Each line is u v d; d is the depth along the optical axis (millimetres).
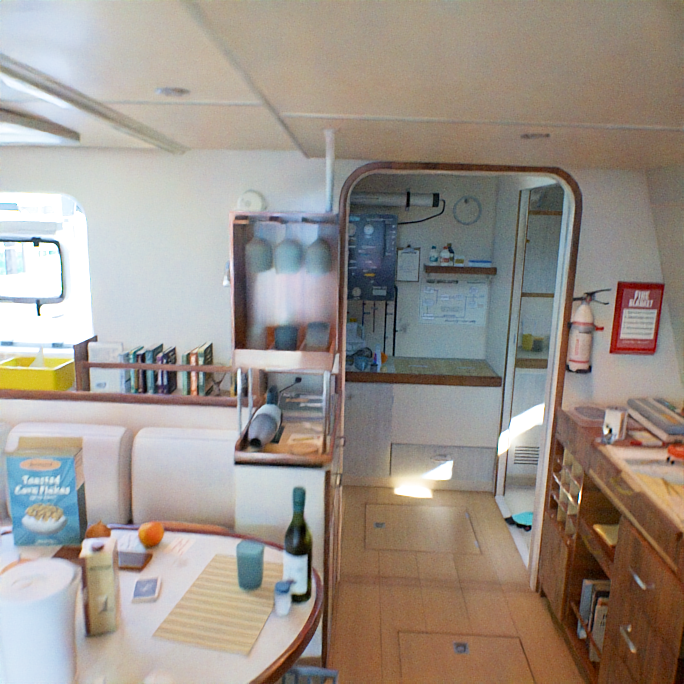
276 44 979
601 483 2073
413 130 1707
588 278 2465
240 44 988
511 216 3512
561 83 1140
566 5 767
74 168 2476
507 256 3579
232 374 2489
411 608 2629
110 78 1334
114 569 1387
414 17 832
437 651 2372
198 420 2443
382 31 895
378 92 1275
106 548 1382
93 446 2337
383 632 2472
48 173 2485
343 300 2455
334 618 2551
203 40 1052
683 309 2347
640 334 2455
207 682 1262
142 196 2486
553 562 2501
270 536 1938
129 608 1491
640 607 1729
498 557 3043
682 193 2134
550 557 2542
